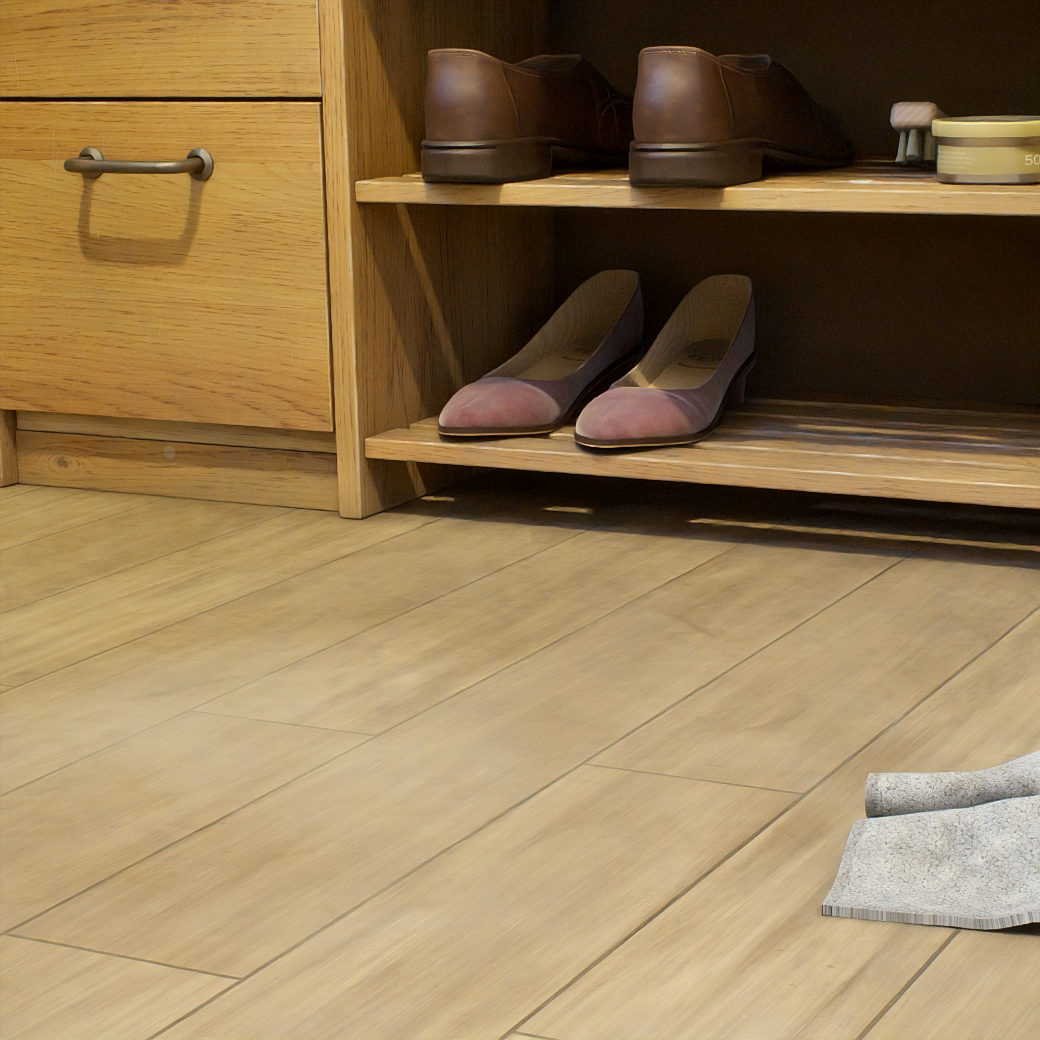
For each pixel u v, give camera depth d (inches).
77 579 58.90
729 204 58.50
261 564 60.02
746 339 67.30
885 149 68.19
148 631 53.87
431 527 63.76
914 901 36.48
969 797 38.13
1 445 70.04
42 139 67.14
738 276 68.80
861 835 37.64
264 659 51.36
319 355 64.38
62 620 55.01
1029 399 67.70
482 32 68.56
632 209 72.10
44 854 39.89
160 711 47.77
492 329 70.45
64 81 66.41
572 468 61.87
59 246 67.59
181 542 62.67
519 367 68.53
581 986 34.08
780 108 61.23
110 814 41.77
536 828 40.56
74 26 65.90
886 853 37.32
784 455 60.79
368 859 39.29
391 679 49.63
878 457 60.54
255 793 42.69
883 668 49.60
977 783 38.06
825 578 57.26
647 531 62.69
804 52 68.72
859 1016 32.88
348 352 63.94
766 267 70.52
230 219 64.82
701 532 62.43
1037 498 56.42
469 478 69.96
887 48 67.60
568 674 49.69
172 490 68.35
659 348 67.17
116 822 41.36
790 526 62.88
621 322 68.64
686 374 66.96
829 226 69.39
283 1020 33.18
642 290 72.47
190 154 64.87
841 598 55.35
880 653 50.72
